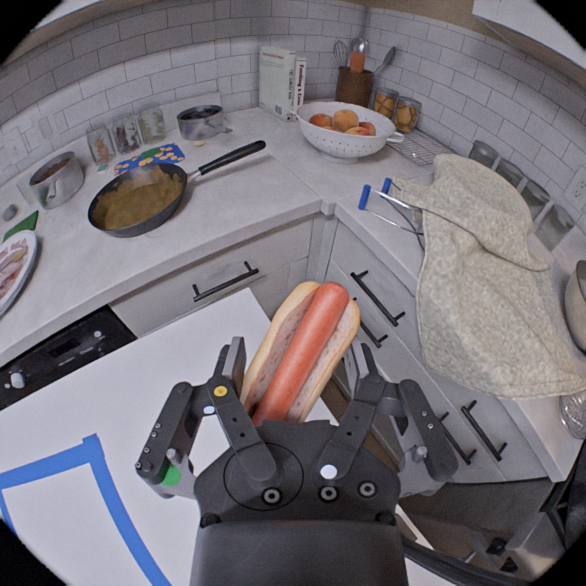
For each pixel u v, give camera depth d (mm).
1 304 332
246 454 92
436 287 439
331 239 696
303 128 588
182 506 278
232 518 73
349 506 79
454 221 458
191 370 397
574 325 372
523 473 357
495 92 557
